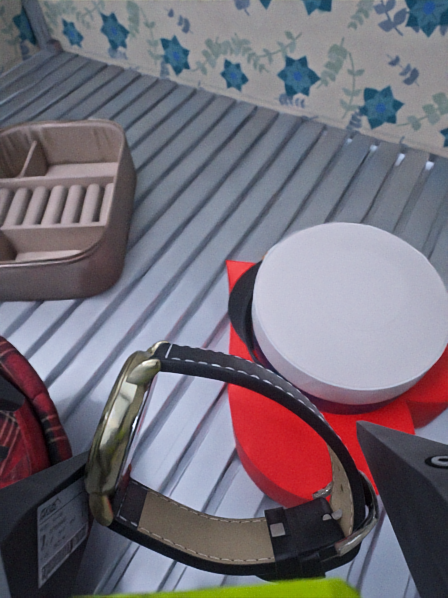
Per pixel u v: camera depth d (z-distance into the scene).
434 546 0.082
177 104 0.628
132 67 0.688
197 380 0.370
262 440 0.274
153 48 0.638
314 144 0.573
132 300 0.423
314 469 0.263
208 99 0.631
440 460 0.089
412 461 0.092
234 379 0.109
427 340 0.246
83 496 0.112
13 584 0.078
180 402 0.359
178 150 0.562
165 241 0.469
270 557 0.116
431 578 0.085
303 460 0.266
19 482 0.105
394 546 0.292
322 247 0.280
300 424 0.279
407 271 0.268
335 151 0.547
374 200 0.508
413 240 0.453
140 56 0.663
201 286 0.429
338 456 0.112
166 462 0.331
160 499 0.129
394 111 0.520
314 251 0.279
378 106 0.526
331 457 0.131
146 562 0.293
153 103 0.633
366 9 0.454
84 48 0.712
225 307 0.413
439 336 0.249
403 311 0.251
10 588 0.077
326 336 0.246
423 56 0.460
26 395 0.268
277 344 0.251
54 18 0.697
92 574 0.290
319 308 0.254
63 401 0.364
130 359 0.112
